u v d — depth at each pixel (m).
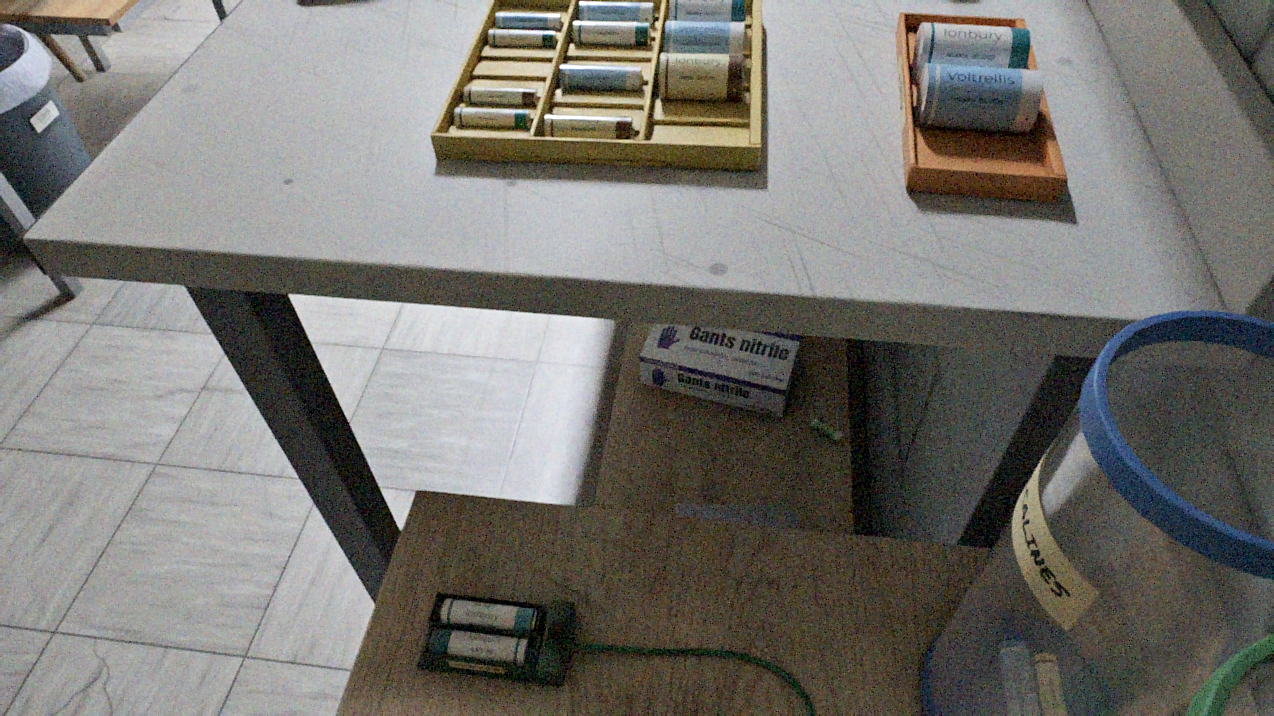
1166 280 0.402
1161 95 0.466
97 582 1.299
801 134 0.489
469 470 1.418
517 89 0.502
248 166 0.482
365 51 0.565
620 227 0.438
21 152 1.661
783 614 0.464
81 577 1.306
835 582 0.476
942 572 0.478
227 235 0.442
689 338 1.261
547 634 0.440
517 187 0.463
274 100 0.528
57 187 1.751
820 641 0.454
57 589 1.293
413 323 1.649
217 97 0.532
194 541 1.342
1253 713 0.366
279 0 0.617
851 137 0.486
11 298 1.726
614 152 0.466
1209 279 0.402
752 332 1.266
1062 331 0.395
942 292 0.401
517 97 0.501
